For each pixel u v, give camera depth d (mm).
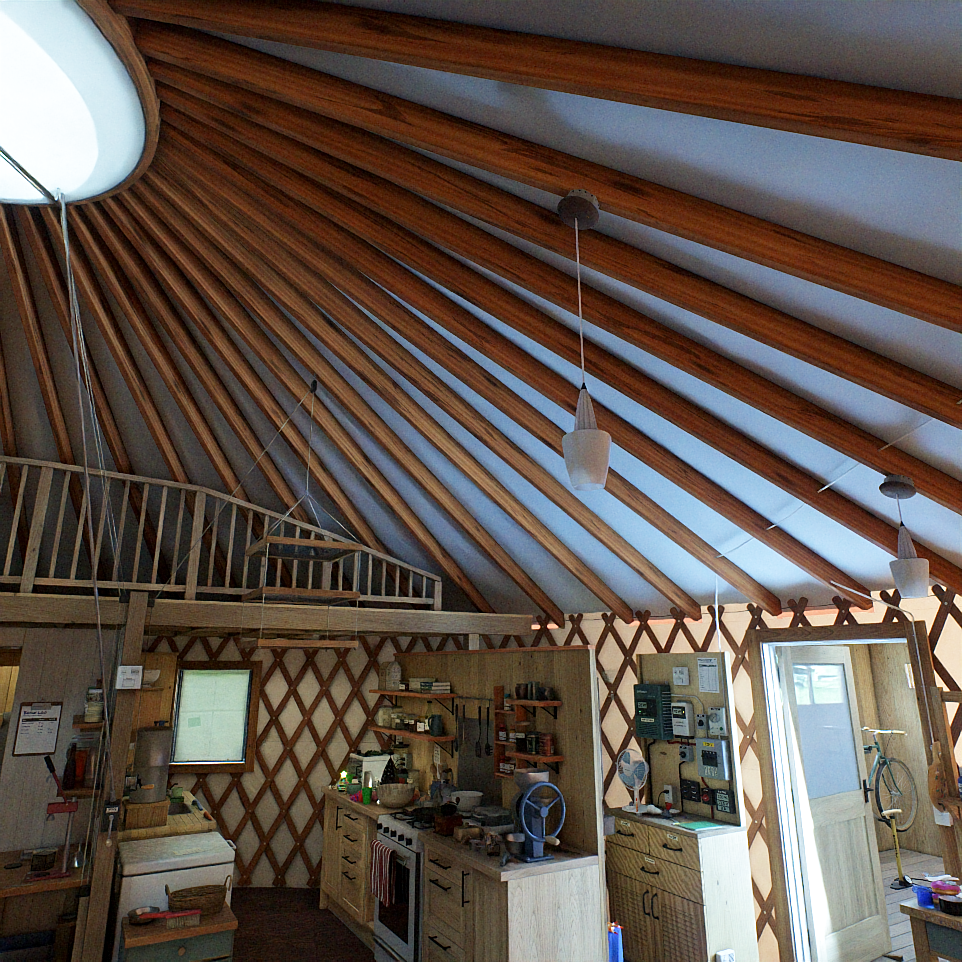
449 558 5275
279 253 3049
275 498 4849
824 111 1525
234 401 4100
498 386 3443
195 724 6148
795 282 2163
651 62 1648
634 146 1912
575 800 3737
